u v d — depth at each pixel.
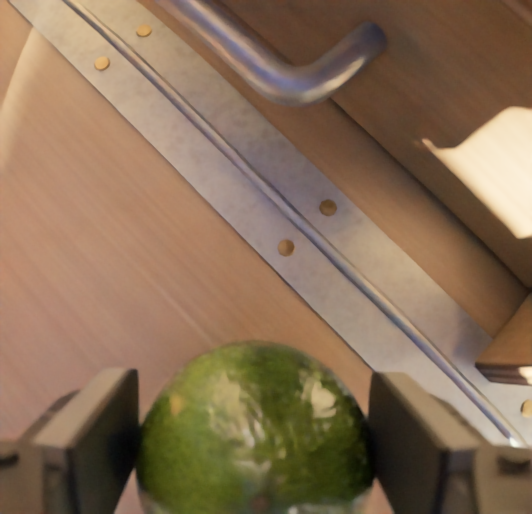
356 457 0.079
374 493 0.124
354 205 0.138
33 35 0.147
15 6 0.149
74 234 0.135
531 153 0.094
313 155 0.142
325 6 0.111
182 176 0.139
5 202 0.136
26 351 0.128
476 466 0.054
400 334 0.132
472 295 0.136
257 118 0.143
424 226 0.139
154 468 0.077
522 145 0.095
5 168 0.138
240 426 0.074
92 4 0.149
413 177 0.142
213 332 0.131
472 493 0.051
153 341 0.130
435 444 0.063
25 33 0.148
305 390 0.080
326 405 0.080
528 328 0.117
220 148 0.139
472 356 0.131
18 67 0.145
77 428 0.064
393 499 0.079
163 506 0.074
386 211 0.140
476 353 0.131
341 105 0.141
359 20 0.106
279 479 0.069
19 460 0.051
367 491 0.081
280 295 0.133
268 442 0.072
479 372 0.130
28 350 0.128
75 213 0.136
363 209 0.139
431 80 0.103
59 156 0.139
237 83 0.146
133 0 0.150
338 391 0.085
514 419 0.128
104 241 0.134
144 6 0.150
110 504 0.074
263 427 0.073
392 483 0.081
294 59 0.142
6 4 0.150
